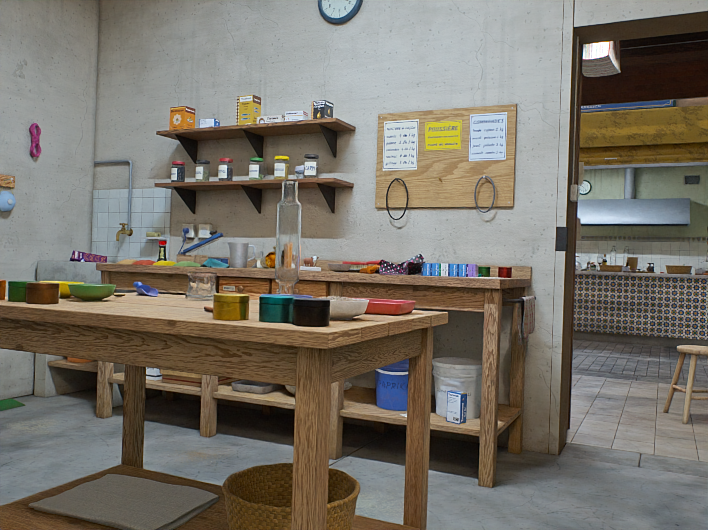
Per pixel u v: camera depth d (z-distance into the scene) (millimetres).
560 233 3229
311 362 1182
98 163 4550
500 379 3346
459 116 3442
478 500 2550
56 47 4285
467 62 3444
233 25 4097
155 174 4353
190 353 1319
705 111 7949
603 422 3959
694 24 3132
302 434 1188
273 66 3965
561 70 3239
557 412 3223
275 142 3951
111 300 1775
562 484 2776
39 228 4210
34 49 4137
